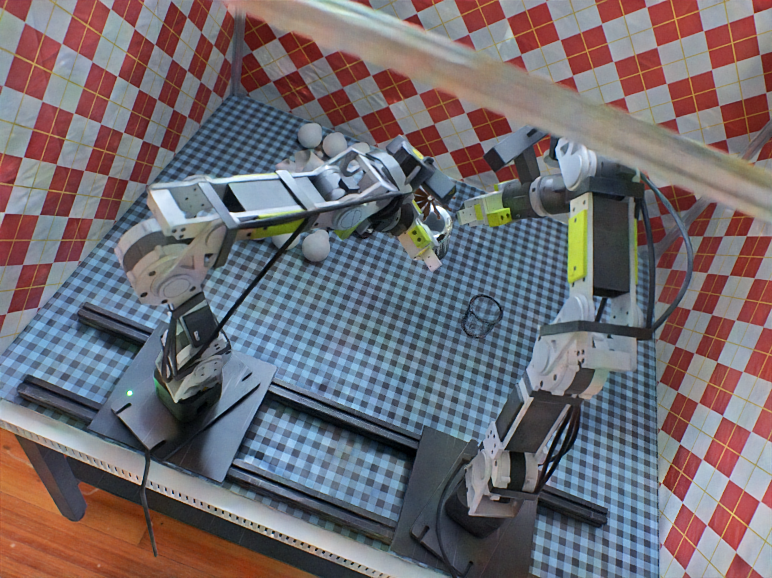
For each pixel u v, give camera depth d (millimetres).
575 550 1028
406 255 1355
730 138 1275
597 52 1227
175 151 1358
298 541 941
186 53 1220
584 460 1143
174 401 897
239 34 1412
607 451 1168
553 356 721
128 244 660
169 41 1132
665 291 1432
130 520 1557
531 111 337
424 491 989
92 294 1099
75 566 1462
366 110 1490
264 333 1140
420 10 1269
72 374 998
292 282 1230
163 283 656
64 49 844
